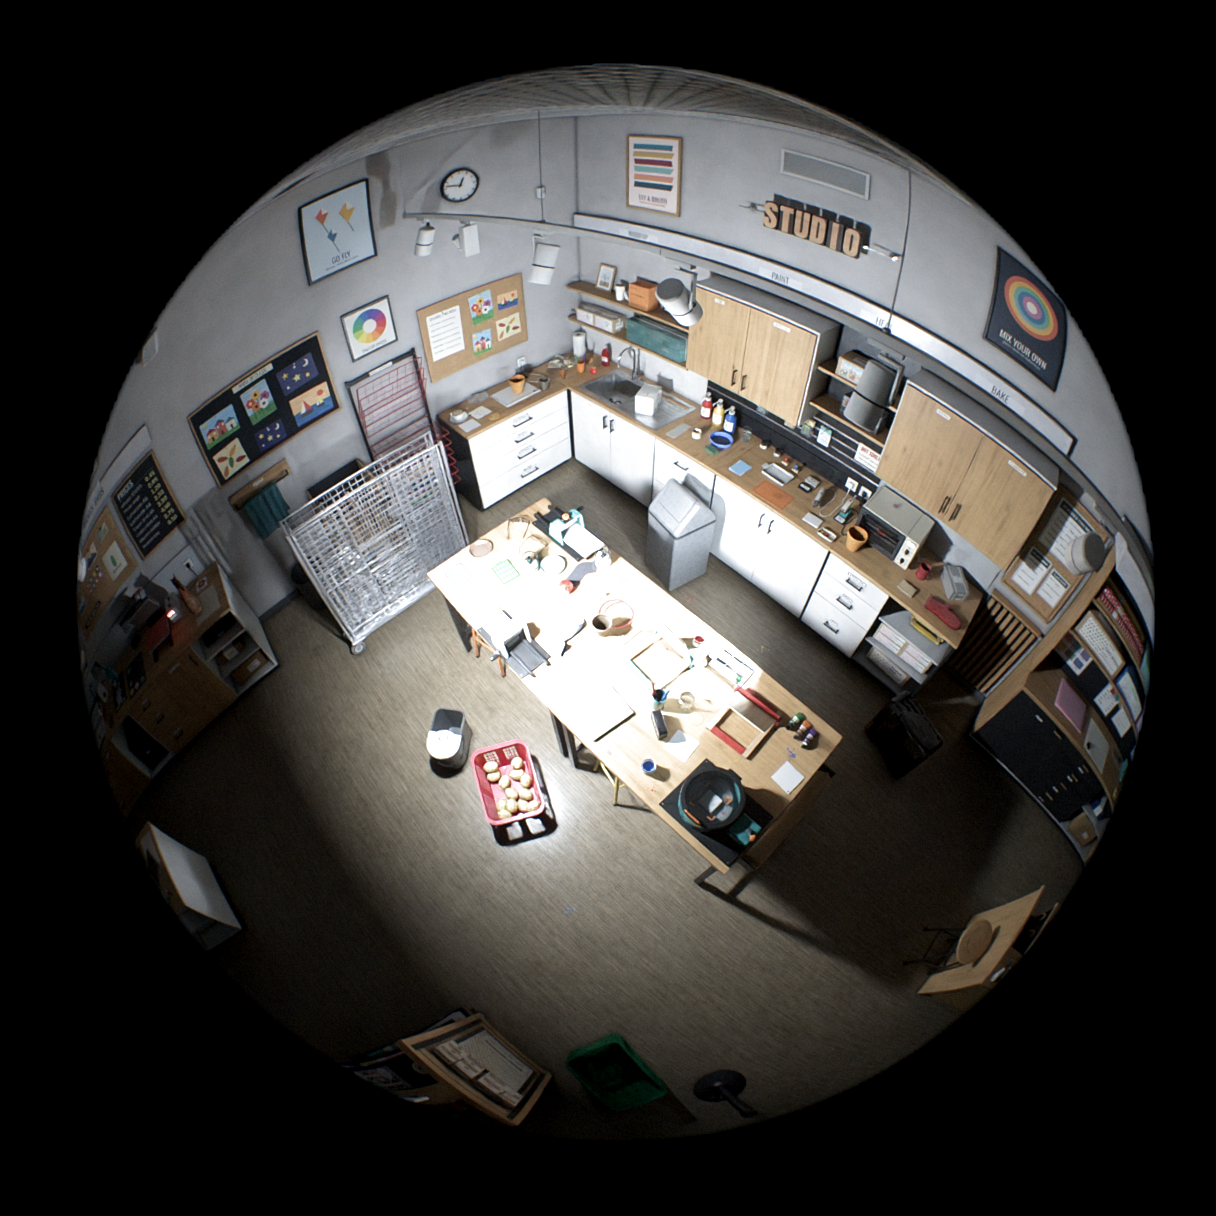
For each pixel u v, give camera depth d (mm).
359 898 2772
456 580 3150
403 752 3424
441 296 3499
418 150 2314
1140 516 1530
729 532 4030
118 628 2631
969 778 3199
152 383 1982
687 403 4270
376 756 3394
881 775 3288
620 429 4281
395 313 3319
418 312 3439
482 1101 1133
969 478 2471
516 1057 1973
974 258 1756
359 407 3529
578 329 4736
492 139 2620
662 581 4249
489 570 3205
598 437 4584
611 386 4665
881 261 2301
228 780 3156
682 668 2789
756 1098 1873
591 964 2619
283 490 3537
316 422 3403
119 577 2480
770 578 3969
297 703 3607
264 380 2831
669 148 2642
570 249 3988
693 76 389
